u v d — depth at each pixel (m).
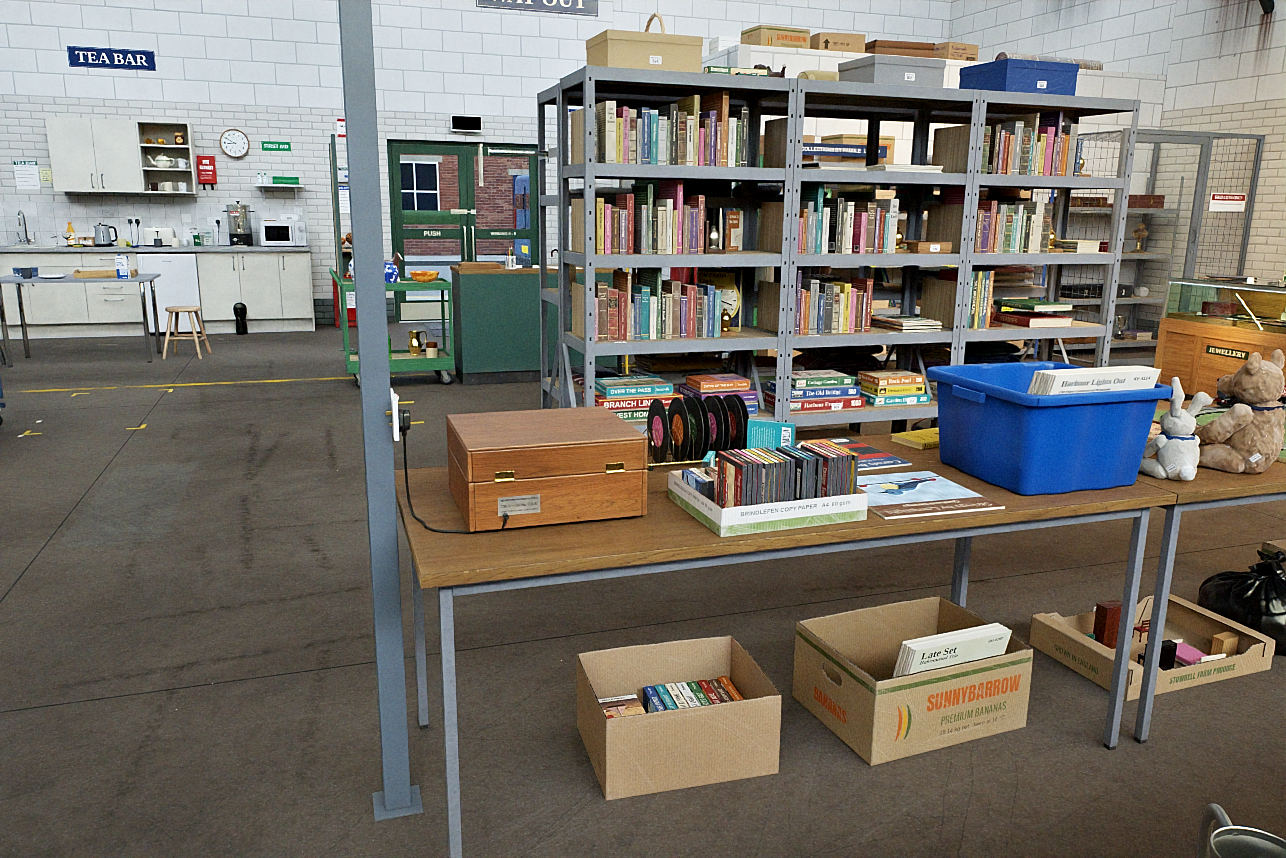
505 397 7.044
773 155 4.238
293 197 10.635
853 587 3.599
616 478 2.060
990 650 2.526
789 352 4.170
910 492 2.316
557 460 2.007
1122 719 2.689
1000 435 2.345
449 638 1.854
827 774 2.408
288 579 3.601
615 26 11.359
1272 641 2.962
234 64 10.160
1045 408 2.235
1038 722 2.667
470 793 2.310
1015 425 2.286
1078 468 2.330
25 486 4.715
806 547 2.079
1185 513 4.541
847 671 2.506
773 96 4.127
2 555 3.803
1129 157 4.529
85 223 10.032
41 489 4.670
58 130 9.500
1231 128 8.958
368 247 1.942
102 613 3.284
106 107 9.872
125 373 7.800
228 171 10.366
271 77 10.300
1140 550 2.404
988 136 4.336
